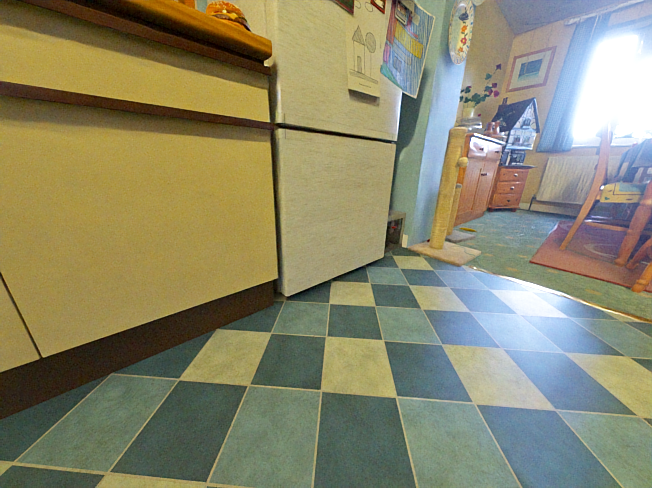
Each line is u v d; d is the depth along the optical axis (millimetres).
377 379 634
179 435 493
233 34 557
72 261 489
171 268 619
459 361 700
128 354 646
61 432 493
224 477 429
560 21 2825
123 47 460
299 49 710
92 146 466
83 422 513
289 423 521
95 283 523
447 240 1842
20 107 398
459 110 2621
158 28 499
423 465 453
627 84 2635
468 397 590
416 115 1445
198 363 671
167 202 575
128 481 420
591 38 2584
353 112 923
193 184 603
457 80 1515
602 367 691
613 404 581
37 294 468
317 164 869
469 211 2420
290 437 494
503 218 2765
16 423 508
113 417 524
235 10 576
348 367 669
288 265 901
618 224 1803
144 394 578
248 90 634
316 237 963
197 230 638
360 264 1232
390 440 493
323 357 702
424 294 1065
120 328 577
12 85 373
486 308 969
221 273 717
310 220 917
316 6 711
